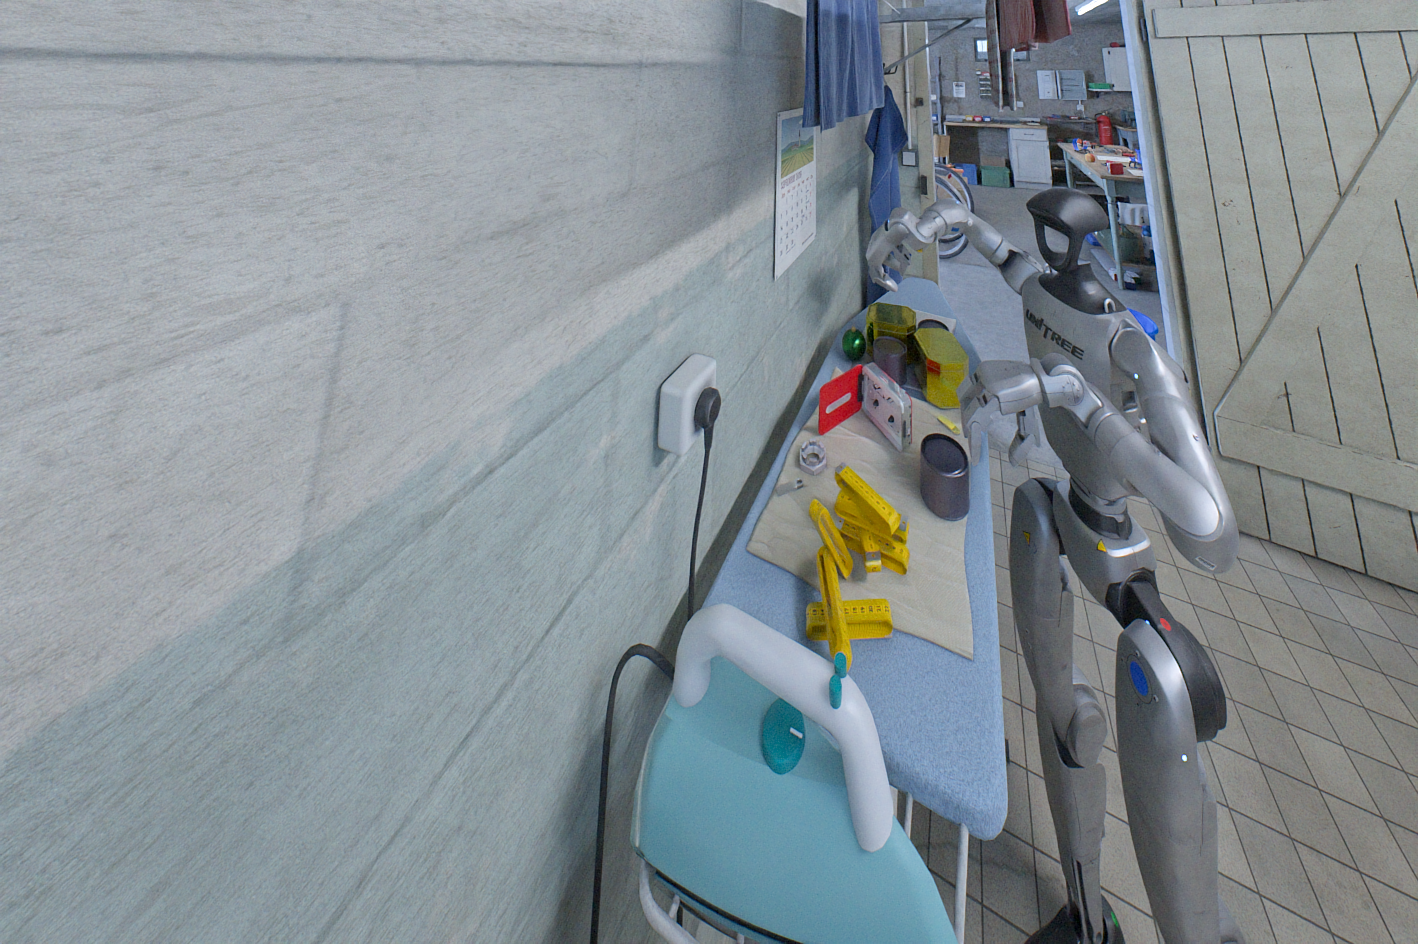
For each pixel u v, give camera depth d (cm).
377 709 29.1
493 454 36.8
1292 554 132.8
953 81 661.1
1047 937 72.1
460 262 35.4
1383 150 137.7
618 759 46.5
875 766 35.0
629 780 47.6
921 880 33.0
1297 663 108.2
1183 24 165.3
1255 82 155.2
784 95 99.2
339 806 27.2
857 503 58.9
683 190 63.0
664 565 54.6
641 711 49.8
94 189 20.9
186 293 23.1
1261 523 136.8
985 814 37.8
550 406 41.9
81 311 20.4
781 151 94.5
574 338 44.7
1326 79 147.5
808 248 107.2
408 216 32.4
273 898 24.6
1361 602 120.7
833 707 36.2
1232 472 141.3
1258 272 146.6
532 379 40.3
